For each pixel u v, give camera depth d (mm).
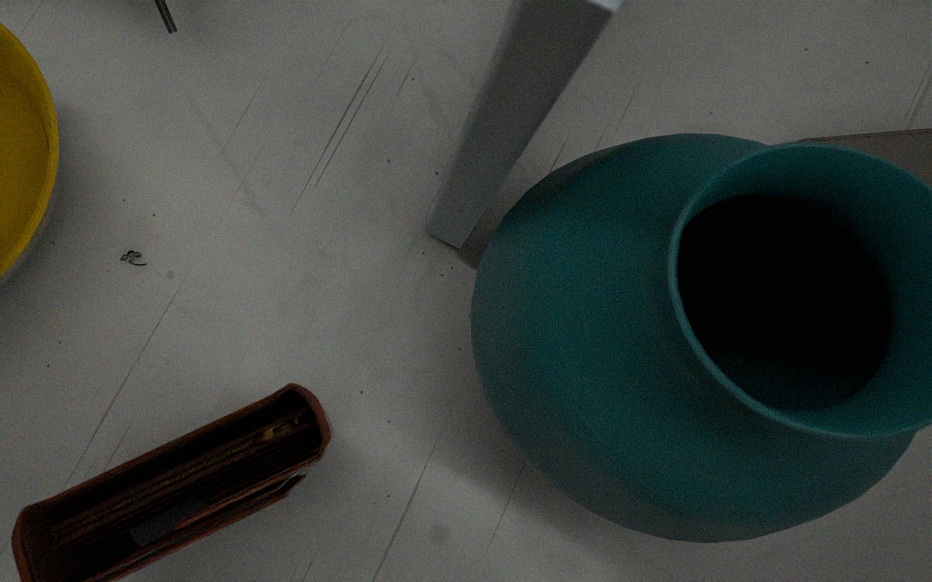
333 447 413
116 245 437
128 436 415
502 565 401
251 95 455
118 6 468
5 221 426
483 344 336
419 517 406
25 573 282
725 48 459
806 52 458
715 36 461
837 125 449
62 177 446
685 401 268
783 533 404
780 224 374
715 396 261
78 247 437
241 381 421
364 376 421
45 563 296
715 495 282
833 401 360
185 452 351
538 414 307
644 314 270
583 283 288
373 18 465
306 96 455
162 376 422
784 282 383
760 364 393
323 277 432
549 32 210
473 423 415
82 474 412
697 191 246
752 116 450
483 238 436
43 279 433
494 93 254
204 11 467
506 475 410
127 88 457
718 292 409
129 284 432
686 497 285
